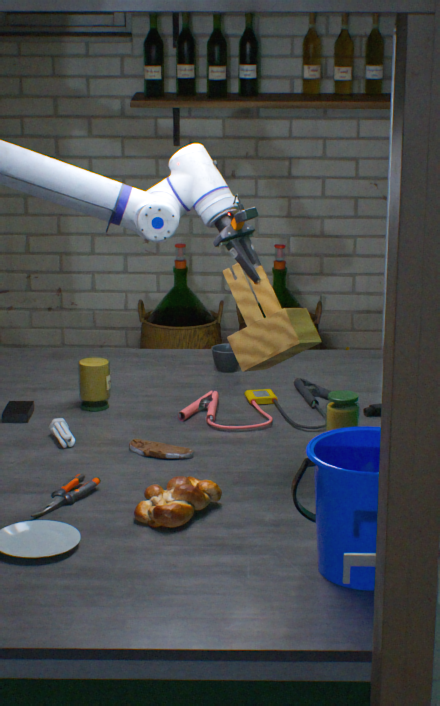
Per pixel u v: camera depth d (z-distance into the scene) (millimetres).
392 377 2185
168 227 3375
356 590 2895
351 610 2812
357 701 3647
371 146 5330
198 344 5166
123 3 2024
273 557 3041
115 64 5262
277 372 4252
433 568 2278
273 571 2977
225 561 3022
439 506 2246
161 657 2670
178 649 2666
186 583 2924
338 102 5025
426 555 2272
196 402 3910
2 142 3358
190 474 3486
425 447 2216
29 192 3376
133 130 5334
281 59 5242
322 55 5235
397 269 2133
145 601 2848
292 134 5323
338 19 5193
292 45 5227
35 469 3516
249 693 3683
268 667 2685
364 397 4036
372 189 5379
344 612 2804
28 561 3021
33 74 5281
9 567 2994
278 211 5413
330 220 5419
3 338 5593
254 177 5379
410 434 2210
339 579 2911
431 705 2358
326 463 2836
